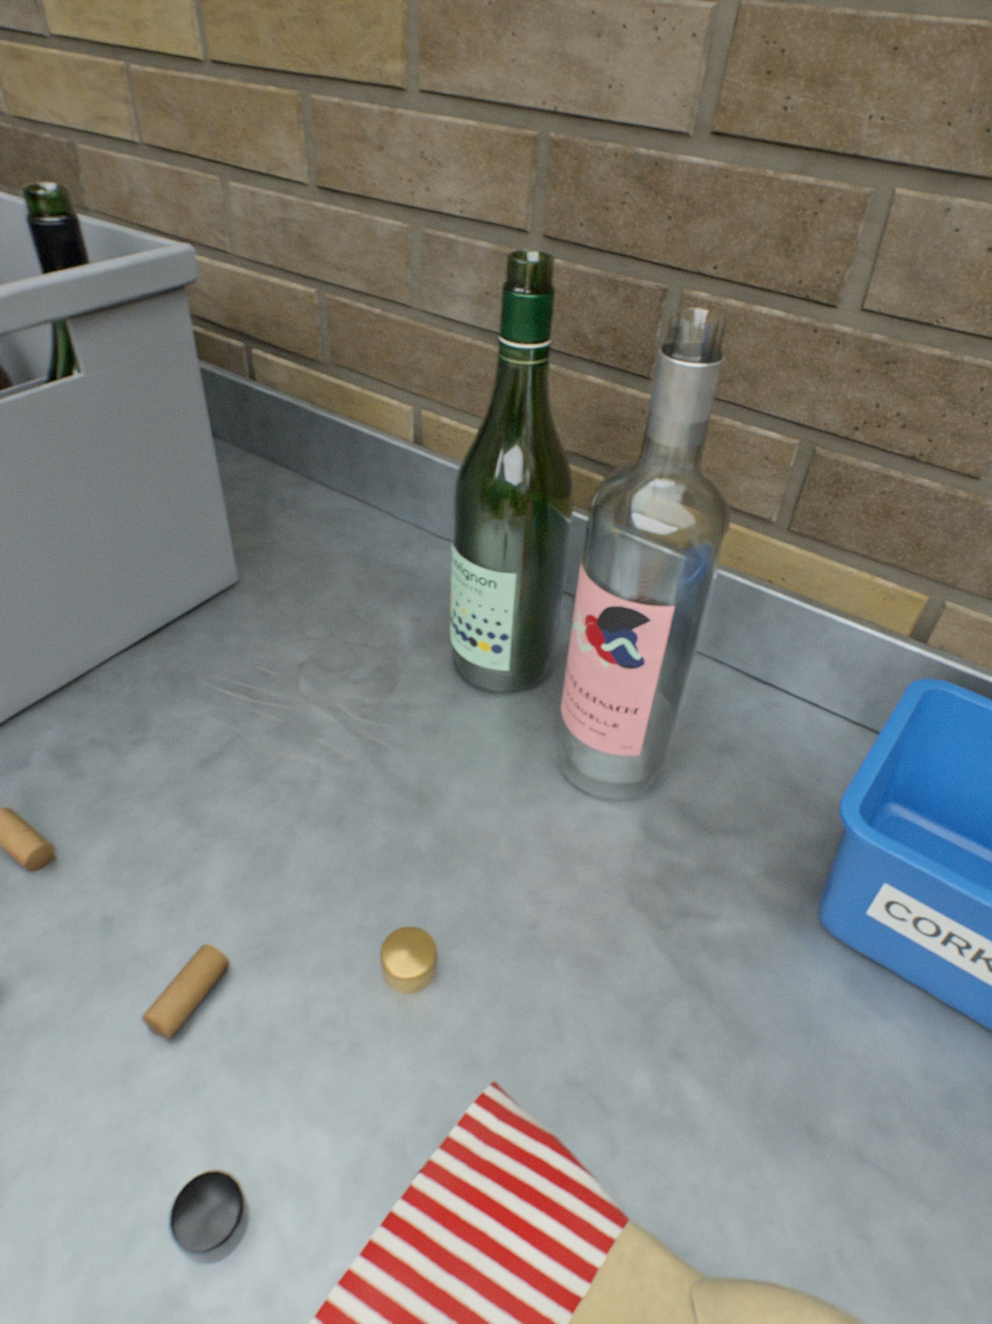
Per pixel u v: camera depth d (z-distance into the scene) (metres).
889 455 0.521
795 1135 0.391
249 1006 0.426
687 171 0.504
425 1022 0.424
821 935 0.474
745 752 0.583
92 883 0.477
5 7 0.793
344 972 0.443
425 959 0.432
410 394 0.738
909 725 0.496
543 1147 0.361
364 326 0.726
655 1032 0.426
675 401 0.389
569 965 0.452
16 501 0.511
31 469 0.511
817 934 0.474
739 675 0.647
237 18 0.641
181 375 0.575
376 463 0.780
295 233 0.719
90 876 0.481
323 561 0.740
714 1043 0.423
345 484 0.823
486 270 0.623
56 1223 0.351
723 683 0.638
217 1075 0.400
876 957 0.455
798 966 0.458
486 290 0.631
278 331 0.793
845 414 0.520
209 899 0.473
